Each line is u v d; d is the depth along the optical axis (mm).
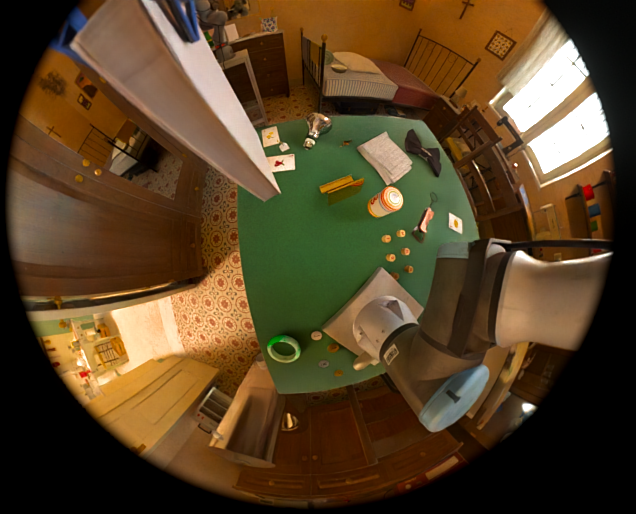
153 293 431
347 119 380
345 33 977
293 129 361
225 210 1044
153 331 522
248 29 764
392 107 1511
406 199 291
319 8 648
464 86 663
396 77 1025
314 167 316
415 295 213
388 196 213
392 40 981
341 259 248
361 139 351
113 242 201
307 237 263
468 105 692
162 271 441
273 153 330
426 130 392
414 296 213
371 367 155
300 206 284
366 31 919
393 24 736
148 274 344
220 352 604
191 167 850
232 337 679
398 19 643
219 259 905
